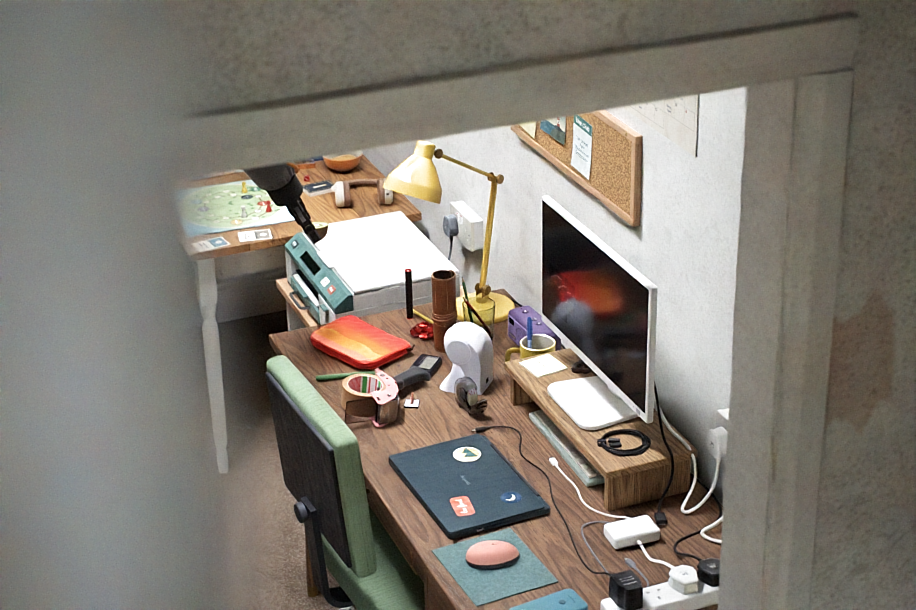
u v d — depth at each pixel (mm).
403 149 4998
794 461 2140
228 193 5004
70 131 121
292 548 4653
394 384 3807
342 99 1706
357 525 3462
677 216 3478
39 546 134
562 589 3218
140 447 135
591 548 3335
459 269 4743
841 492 2214
